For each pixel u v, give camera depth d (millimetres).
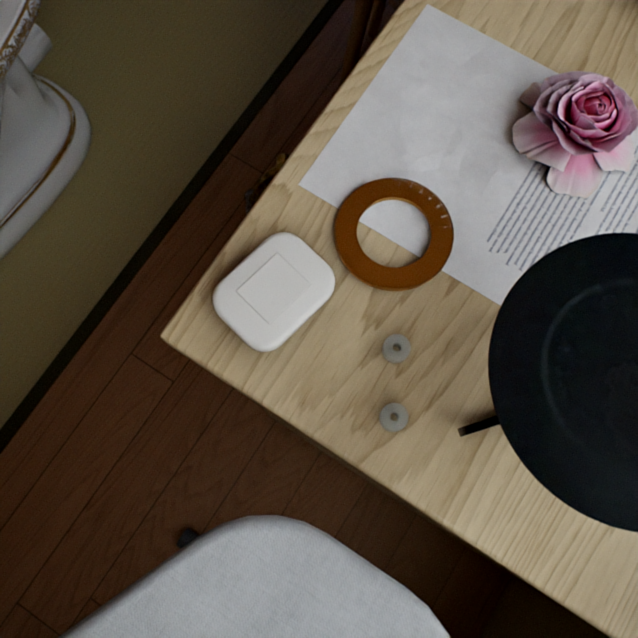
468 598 1082
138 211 1267
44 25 1380
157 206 1270
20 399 1169
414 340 462
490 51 525
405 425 446
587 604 416
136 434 1153
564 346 306
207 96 1335
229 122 1319
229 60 1358
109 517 1116
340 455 442
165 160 1296
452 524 429
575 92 469
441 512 431
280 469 1137
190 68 1352
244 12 1389
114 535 1108
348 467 1081
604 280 313
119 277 1231
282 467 1138
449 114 510
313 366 457
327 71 1351
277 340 437
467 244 481
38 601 1080
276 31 1377
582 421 297
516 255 479
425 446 442
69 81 1344
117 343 1197
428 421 447
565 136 483
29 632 1068
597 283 313
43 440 1150
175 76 1347
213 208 1268
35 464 1139
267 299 443
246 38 1372
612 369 303
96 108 1327
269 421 1159
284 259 450
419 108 511
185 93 1336
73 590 1085
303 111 1326
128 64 1355
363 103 512
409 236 483
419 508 433
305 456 1143
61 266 1236
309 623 340
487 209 489
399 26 532
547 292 313
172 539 1106
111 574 1091
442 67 521
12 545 1103
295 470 1137
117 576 1091
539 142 491
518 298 312
